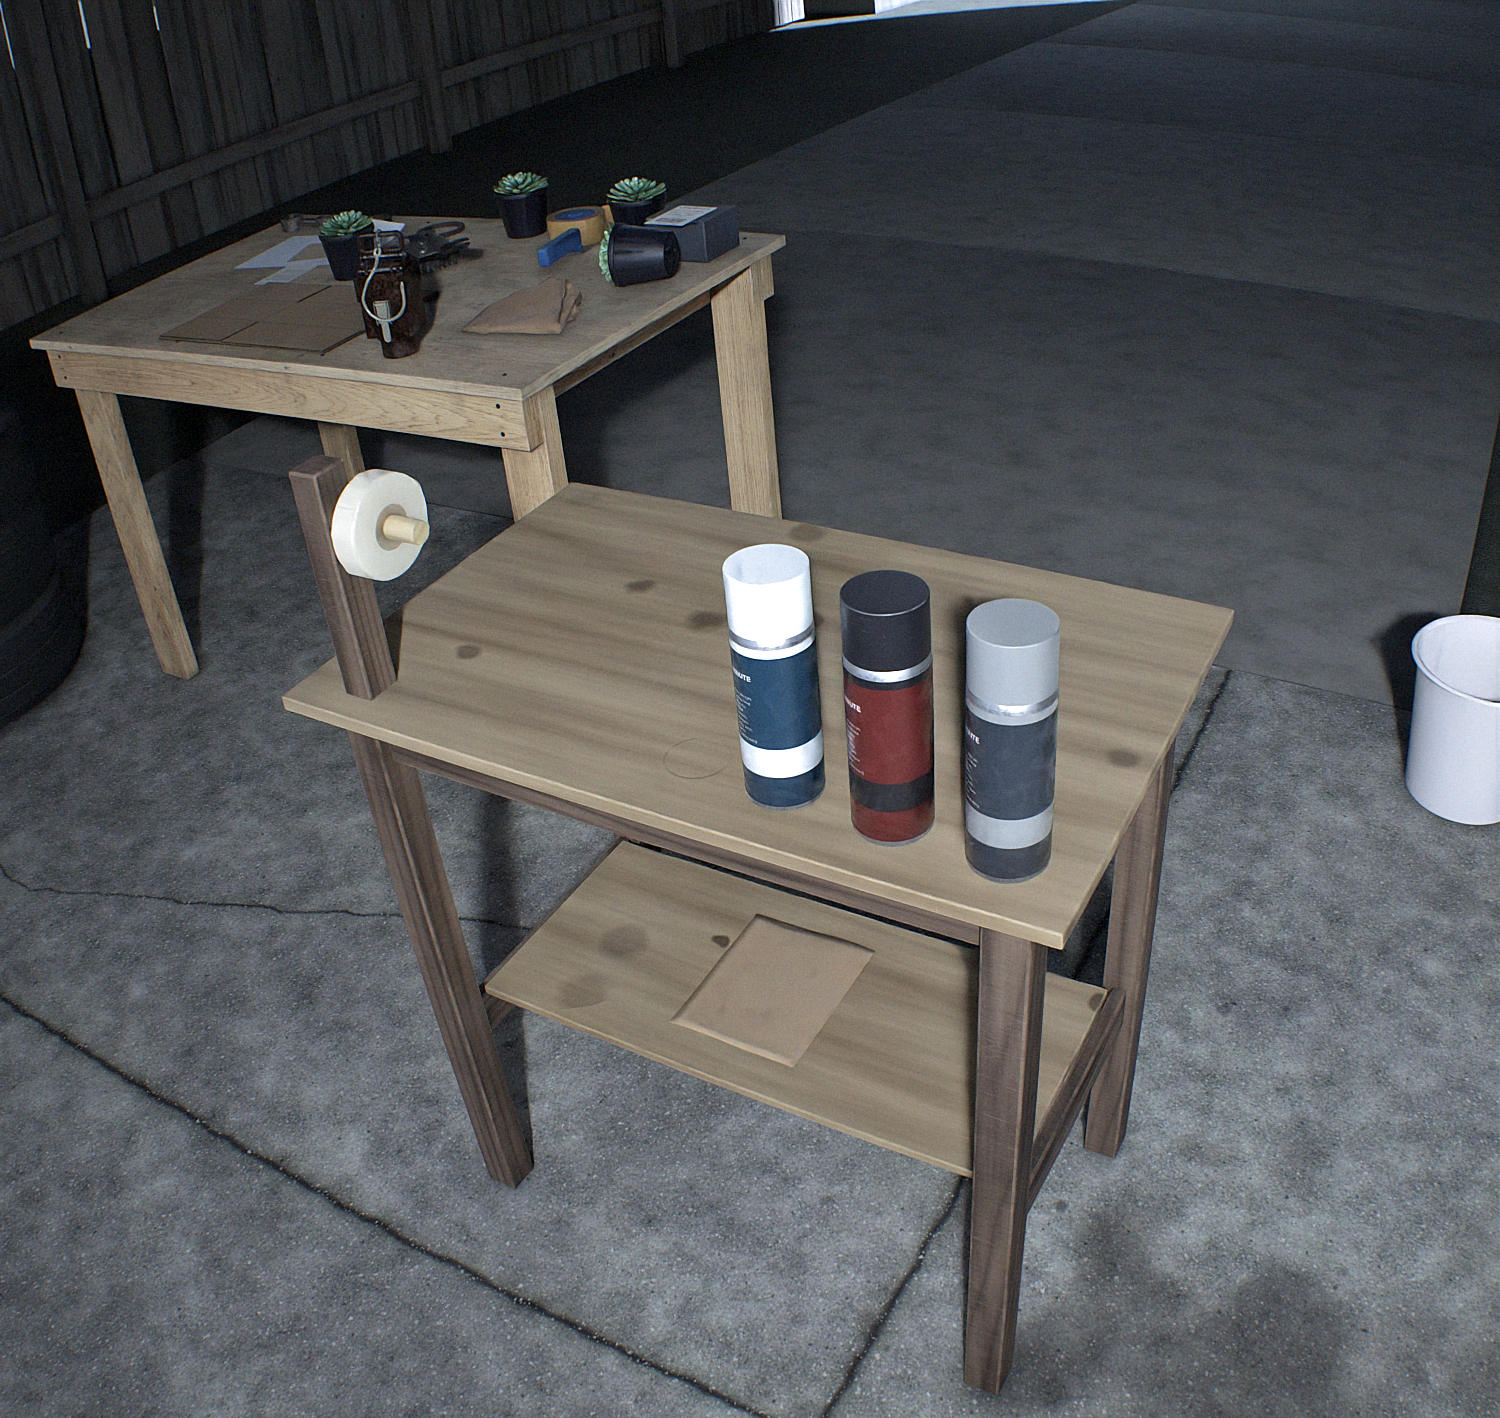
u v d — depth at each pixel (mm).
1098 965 2077
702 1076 1554
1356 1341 1518
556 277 2376
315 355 2171
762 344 2535
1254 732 2508
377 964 2194
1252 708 2568
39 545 2883
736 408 2618
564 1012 1640
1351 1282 1586
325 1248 1752
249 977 2184
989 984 1156
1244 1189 1722
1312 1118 1801
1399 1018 1925
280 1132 1919
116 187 5774
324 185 6865
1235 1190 1722
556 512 1662
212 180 6234
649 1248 1733
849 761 1110
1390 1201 1674
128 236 5909
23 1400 1550
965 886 1085
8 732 2842
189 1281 1709
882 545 1533
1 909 2357
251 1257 1741
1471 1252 1592
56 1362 1600
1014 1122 1236
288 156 6599
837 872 1115
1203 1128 1811
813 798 1177
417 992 2138
